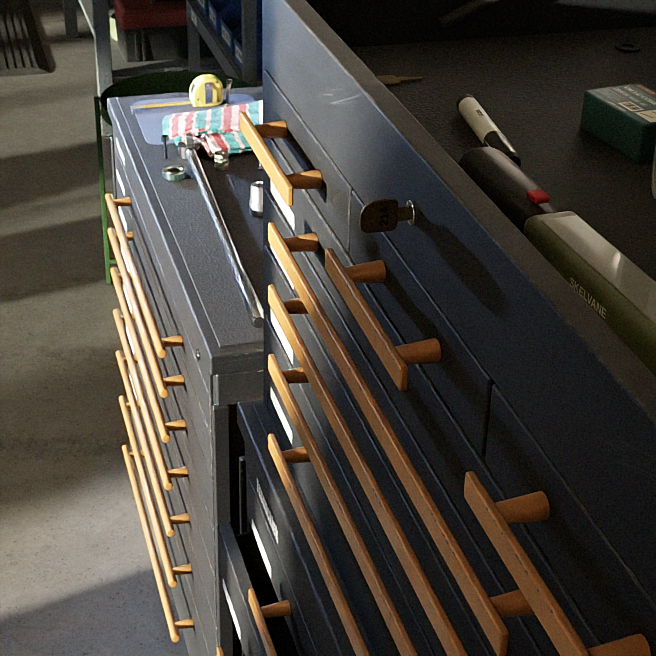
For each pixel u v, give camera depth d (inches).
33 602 103.07
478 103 43.78
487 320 30.80
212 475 69.34
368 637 45.56
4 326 139.92
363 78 38.99
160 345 72.86
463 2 50.94
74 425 124.23
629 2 52.89
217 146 84.75
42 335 138.48
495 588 32.42
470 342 32.06
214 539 71.45
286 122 47.48
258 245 74.53
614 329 30.82
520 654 31.31
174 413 80.89
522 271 28.54
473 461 32.85
